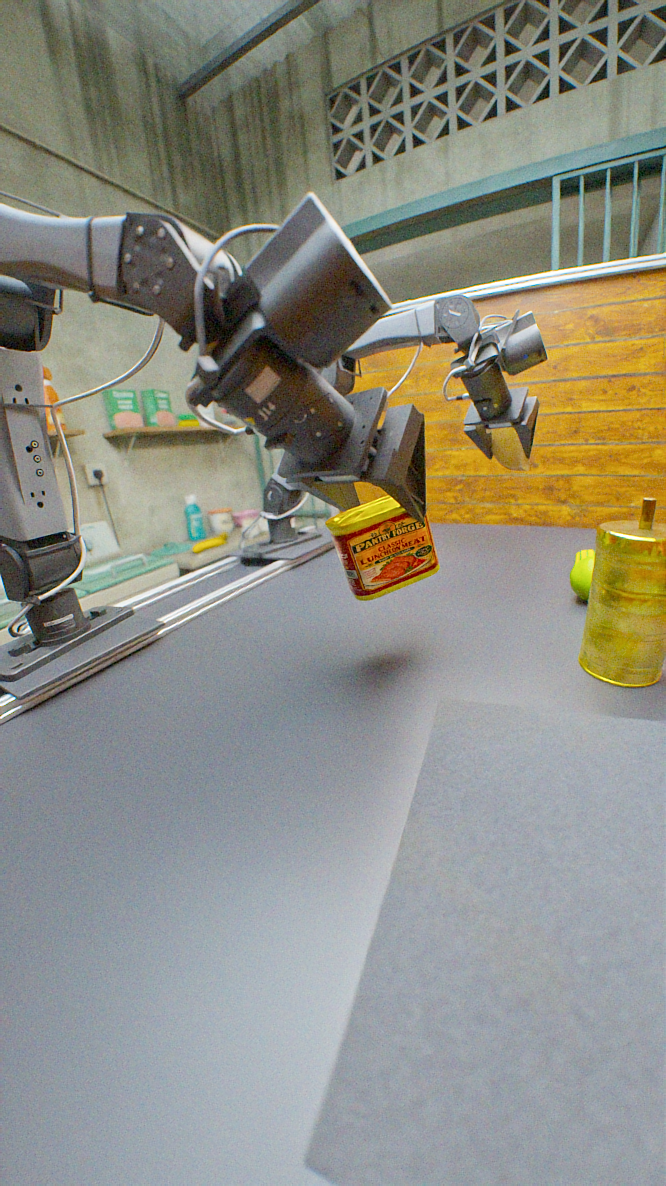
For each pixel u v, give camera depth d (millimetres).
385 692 359
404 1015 136
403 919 171
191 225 1707
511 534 905
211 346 240
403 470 287
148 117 1412
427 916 172
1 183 1039
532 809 222
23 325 310
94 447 1483
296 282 189
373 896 186
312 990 148
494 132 1252
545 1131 101
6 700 347
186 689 387
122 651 461
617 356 753
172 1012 141
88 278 226
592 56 1074
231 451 2188
